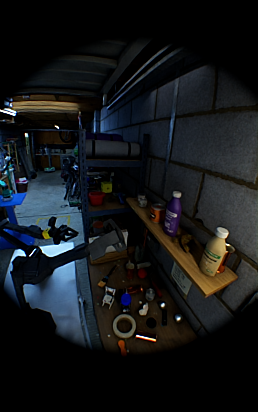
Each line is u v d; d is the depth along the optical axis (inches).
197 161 22.82
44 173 272.99
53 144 302.16
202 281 16.13
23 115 132.97
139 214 31.26
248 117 14.44
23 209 132.90
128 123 51.23
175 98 26.04
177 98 25.65
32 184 205.81
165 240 23.41
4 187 79.51
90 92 40.28
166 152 30.72
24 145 224.18
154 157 35.65
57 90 36.90
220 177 19.08
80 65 24.72
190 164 24.35
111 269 37.62
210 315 20.77
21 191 170.63
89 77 30.93
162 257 35.13
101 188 55.16
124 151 39.06
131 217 55.00
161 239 23.59
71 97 83.67
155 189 36.24
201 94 20.35
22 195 92.27
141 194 37.92
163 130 31.09
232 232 17.75
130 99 47.80
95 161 34.79
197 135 22.27
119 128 62.12
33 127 273.47
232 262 17.70
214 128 19.14
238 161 16.42
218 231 15.30
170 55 13.19
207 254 16.59
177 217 22.91
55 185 208.51
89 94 40.40
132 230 54.92
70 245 44.52
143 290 32.74
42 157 283.48
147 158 39.23
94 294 30.73
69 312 25.58
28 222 113.36
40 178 238.45
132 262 40.97
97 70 27.28
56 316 24.25
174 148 28.07
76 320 24.28
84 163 33.93
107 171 90.38
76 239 100.29
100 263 39.67
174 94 26.16
